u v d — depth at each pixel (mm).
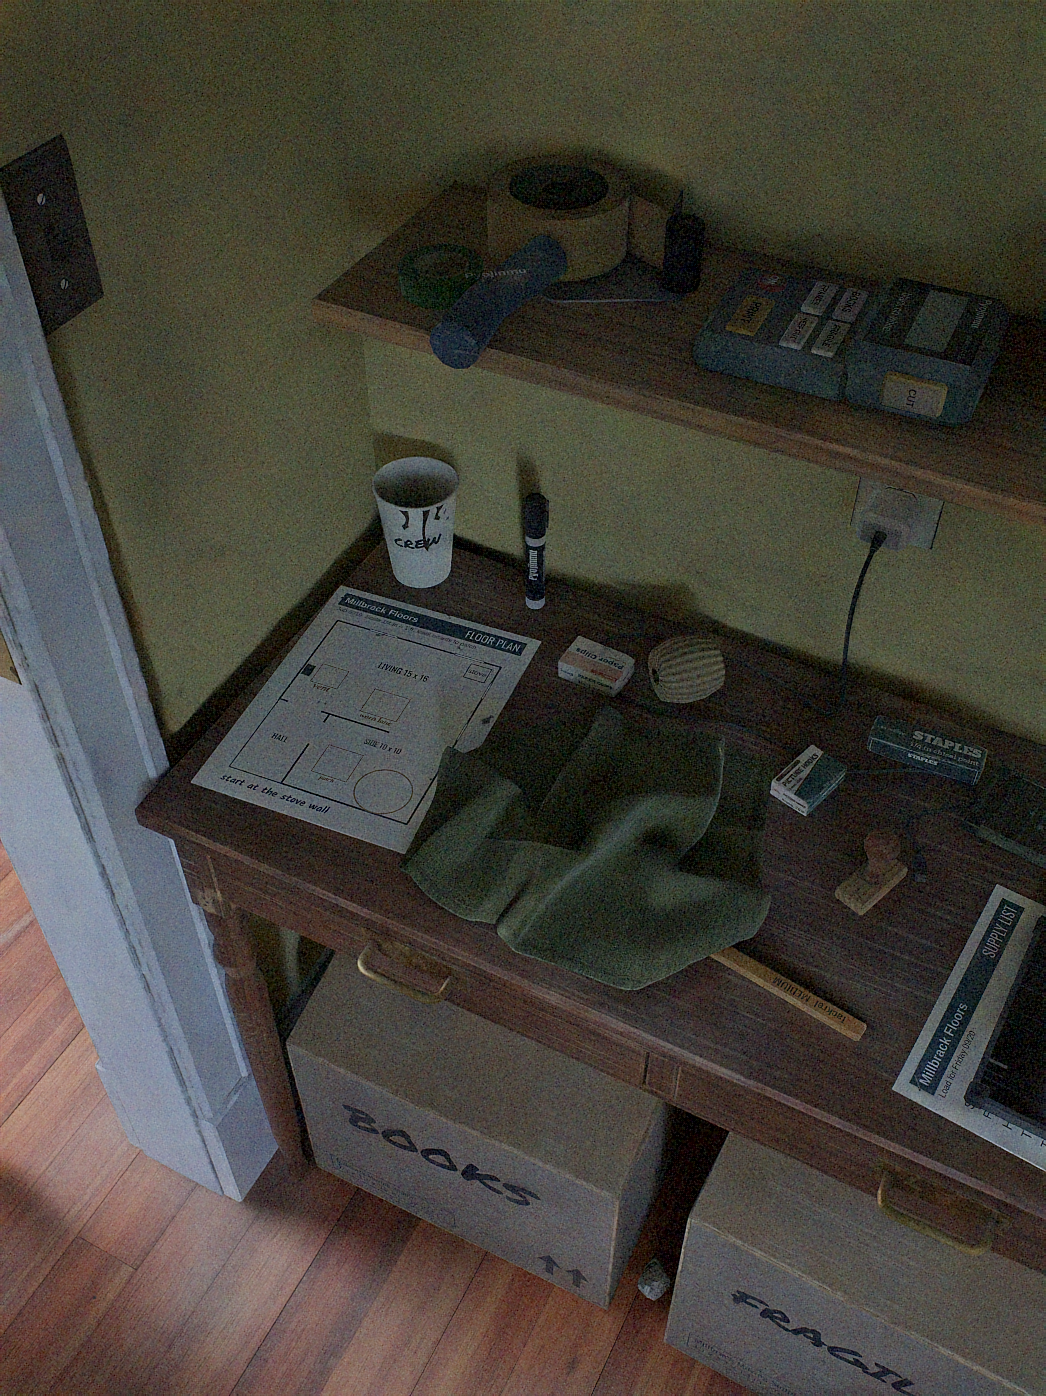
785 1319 1356
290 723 1225
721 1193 1320
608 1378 1537
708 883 1067
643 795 1096
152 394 1052
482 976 1060
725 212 1045
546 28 1016
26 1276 1617
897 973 1044
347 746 1205
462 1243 1643
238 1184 1649
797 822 1147
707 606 1323
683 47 977
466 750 1202
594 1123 1405
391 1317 1583
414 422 1345
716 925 1050
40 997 1881
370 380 1336
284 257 1147
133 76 922
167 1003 1364
